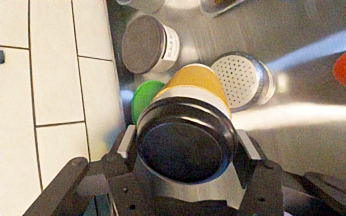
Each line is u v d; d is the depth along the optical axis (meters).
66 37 0.434
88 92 0.437
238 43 0.325
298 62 0.260
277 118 0.280
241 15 0.320
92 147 0.412
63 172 0.099
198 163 0.119
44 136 0.353
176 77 0.158
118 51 0.504
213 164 0.115
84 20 0.480
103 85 0.470
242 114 0.321
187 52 0.401
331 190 0.079
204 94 0.122
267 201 0.067
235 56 0.239
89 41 0.474
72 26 0.452
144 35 0.391
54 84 0.390
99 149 0.421
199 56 0.381
